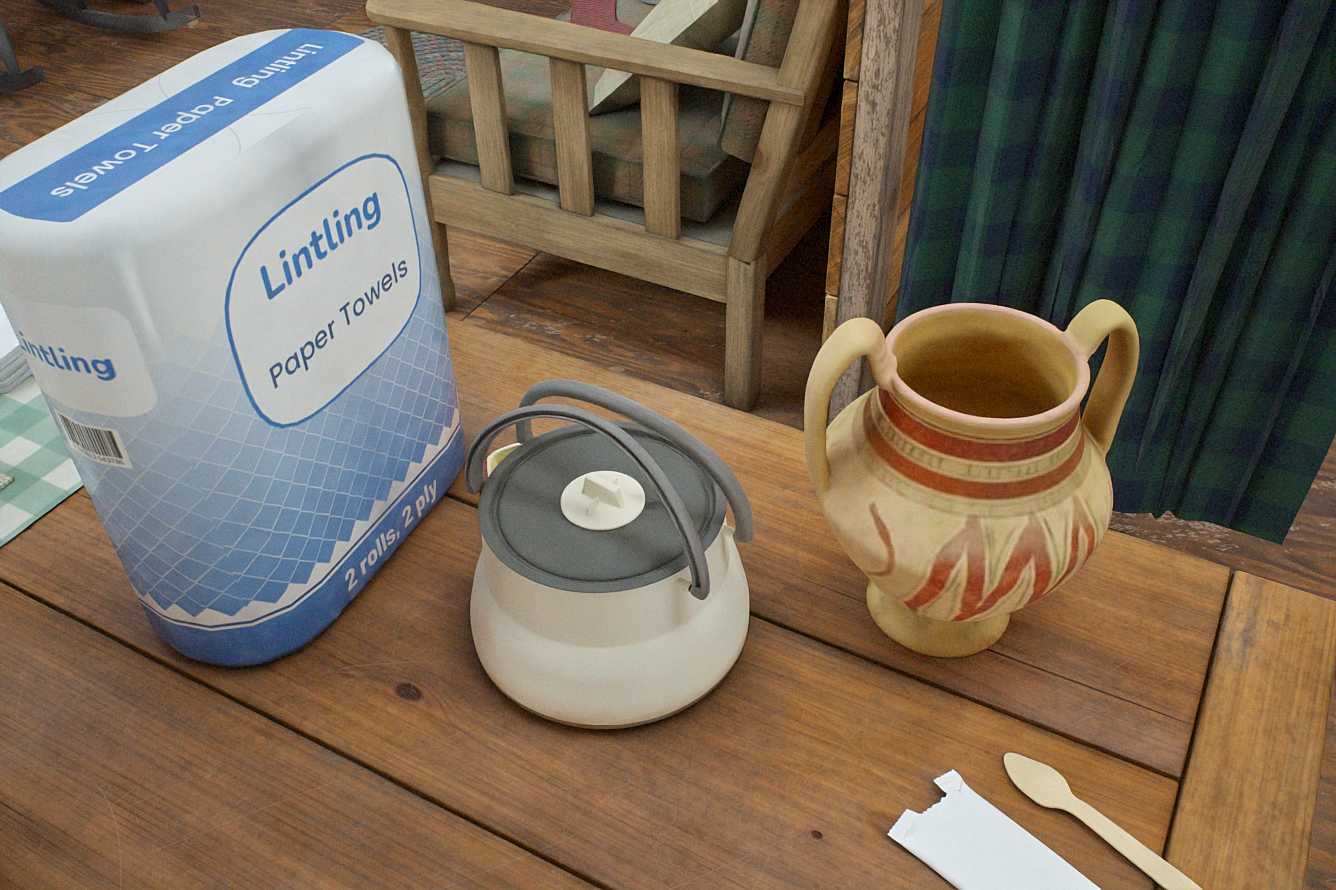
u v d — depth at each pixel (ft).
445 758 2.004
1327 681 2.094
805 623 2.215
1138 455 5.256
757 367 6.448
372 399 2.117
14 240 1.570
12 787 1.972
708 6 5.652
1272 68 4.099
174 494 1.843
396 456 2.243
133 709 2.090
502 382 2.793
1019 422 1.749
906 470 1.861
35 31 11.010
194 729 2.055
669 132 5.776
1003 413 2.199
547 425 2.670
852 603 2.251
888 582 1.940
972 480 1.815
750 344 6.269
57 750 2.027
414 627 2.225
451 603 2.269
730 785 1.955
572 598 1.873
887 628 2.188
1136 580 2.284
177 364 1.706
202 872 1.850
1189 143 4.402
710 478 2.053
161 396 1.724
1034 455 1.802
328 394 1.993
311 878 1.839
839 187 5.240
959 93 4.712
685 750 2.008
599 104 6.288
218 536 1.915
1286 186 4.393
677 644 1.965
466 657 2.168
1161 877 1.808
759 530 2.404
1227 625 2.195
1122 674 2.113
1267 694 2.075
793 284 7.552
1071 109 4.639
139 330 1.648
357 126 1.880
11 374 2.795
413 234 2.105
